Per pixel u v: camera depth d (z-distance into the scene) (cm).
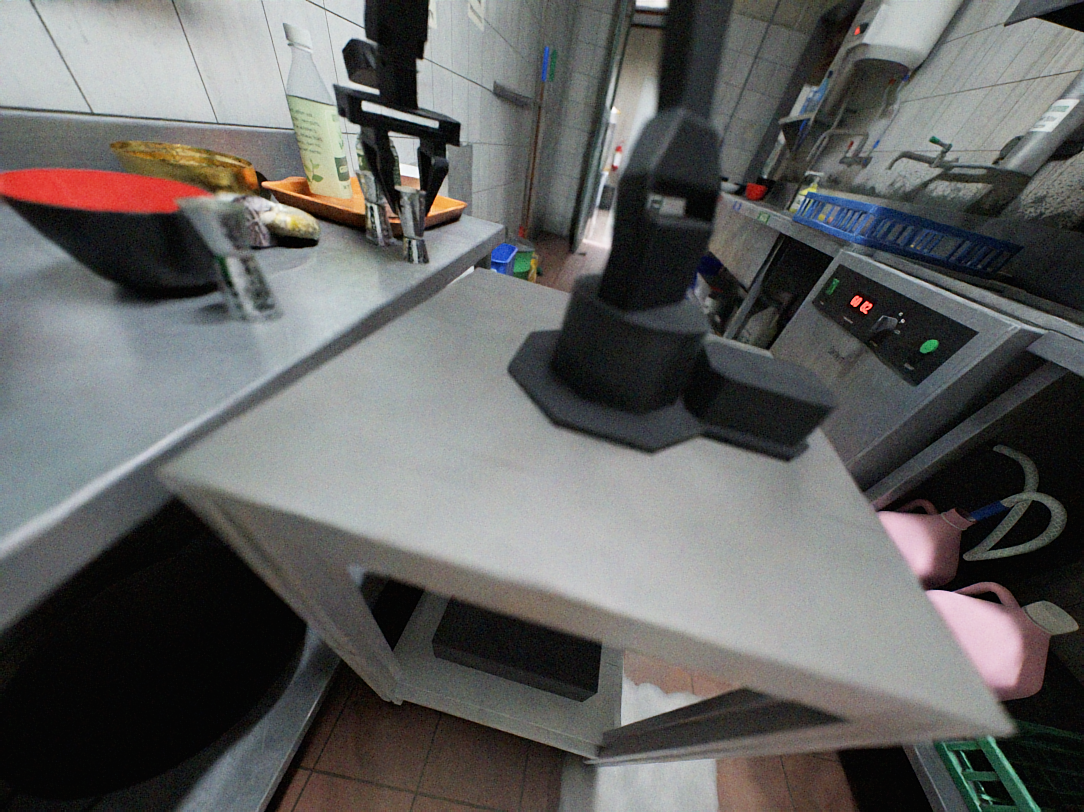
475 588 19.5
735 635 17.4
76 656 49.3
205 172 43.9
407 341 31.7
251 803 46.2
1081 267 93.6
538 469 23.1
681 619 17.5
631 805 66.0
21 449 18.7
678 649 19.2
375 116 39.3
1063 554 85.4
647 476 24.9
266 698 54.0
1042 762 65.5
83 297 29.6
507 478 22.0
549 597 17.7
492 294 44.4
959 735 18.4
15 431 19.4
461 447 23.2
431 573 19.3
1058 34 118.9
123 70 47.0
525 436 25.3
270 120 68.0
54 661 47.5
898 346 77.8
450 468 21.6
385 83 39.5
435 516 18.9
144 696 50.9
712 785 70.6
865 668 17.6
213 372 26.1
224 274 29.1
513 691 62.9
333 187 59.6
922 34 158.3
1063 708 74.7
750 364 30.3
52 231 25.9
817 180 223.1
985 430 64.8
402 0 34.3
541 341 35.3
